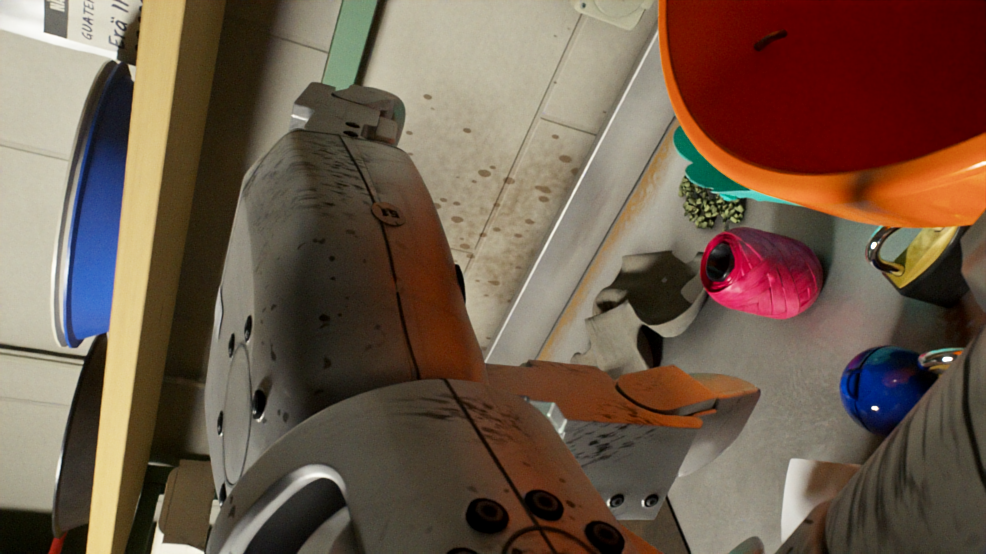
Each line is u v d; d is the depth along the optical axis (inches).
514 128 32.22
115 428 23.90
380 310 4.70
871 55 13.01
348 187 5.39
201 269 34.60
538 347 39.79
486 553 3.05
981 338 2.74
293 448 3.81
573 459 4.18
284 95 29.76
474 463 3.54
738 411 7.15
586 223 34.86
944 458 2.47
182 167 23.27
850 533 2.75
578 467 4.11
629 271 31.97
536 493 3.43
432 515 3.23
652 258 31.06
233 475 5.05
